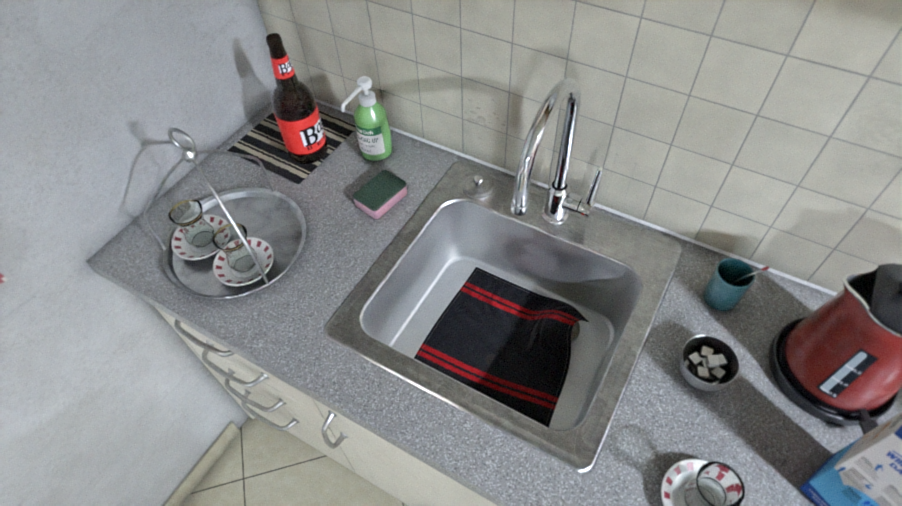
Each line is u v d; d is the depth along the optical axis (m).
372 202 1.116
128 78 1.023
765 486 0.814
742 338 0.955
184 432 1.569
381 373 0.934
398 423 0.884
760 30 0.750
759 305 0.992
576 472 0.833
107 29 0.956
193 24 1.097
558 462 0.842
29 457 1.152
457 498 1.142
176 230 1.095
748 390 0.900
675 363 0.931
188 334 1.112
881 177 0.810
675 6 0.782
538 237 1.120
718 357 0.895
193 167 1.234
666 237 1.081
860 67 0.722
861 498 0.719
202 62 1.149
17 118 0.887
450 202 1.154
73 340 1.136
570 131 0.940
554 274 1.172
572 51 0.914
